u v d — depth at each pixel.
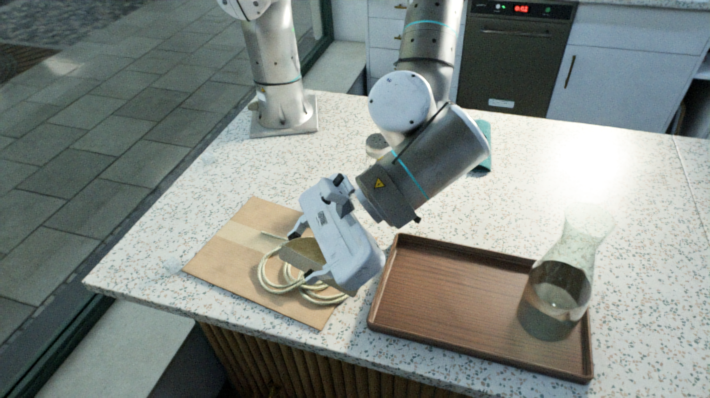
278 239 0.898
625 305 0.764
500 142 1.124
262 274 0.826
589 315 0.729
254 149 1.136
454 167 0.627
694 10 1.824
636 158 1.059
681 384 0.661
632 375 0.674
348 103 1.288
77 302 1.362
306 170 1.066
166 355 1.207
